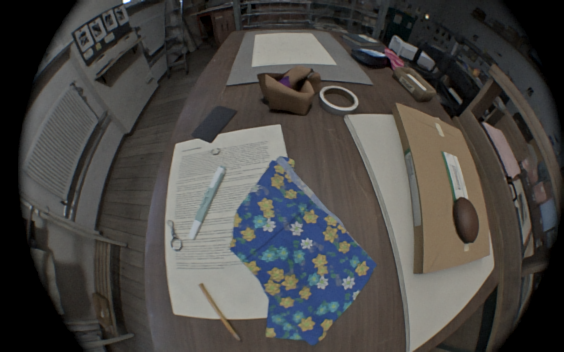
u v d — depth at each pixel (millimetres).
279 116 347
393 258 218
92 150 890
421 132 308
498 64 1207
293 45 540
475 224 173
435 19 2649
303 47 533
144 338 501
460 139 319
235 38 615
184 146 304
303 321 165
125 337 365
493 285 136
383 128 337
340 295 192
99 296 414
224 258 214
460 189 241
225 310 175
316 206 256
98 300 405
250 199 240
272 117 345
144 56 1459
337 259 218
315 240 224
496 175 258
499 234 213
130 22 804
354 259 218
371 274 208
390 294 189
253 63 455
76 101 512
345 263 215
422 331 136
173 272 192
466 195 235
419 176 253
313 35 628
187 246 216
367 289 196
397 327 156
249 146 307
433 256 184
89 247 639
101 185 1032
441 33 2802
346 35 629
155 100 1770
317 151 307
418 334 135
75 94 472
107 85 883
